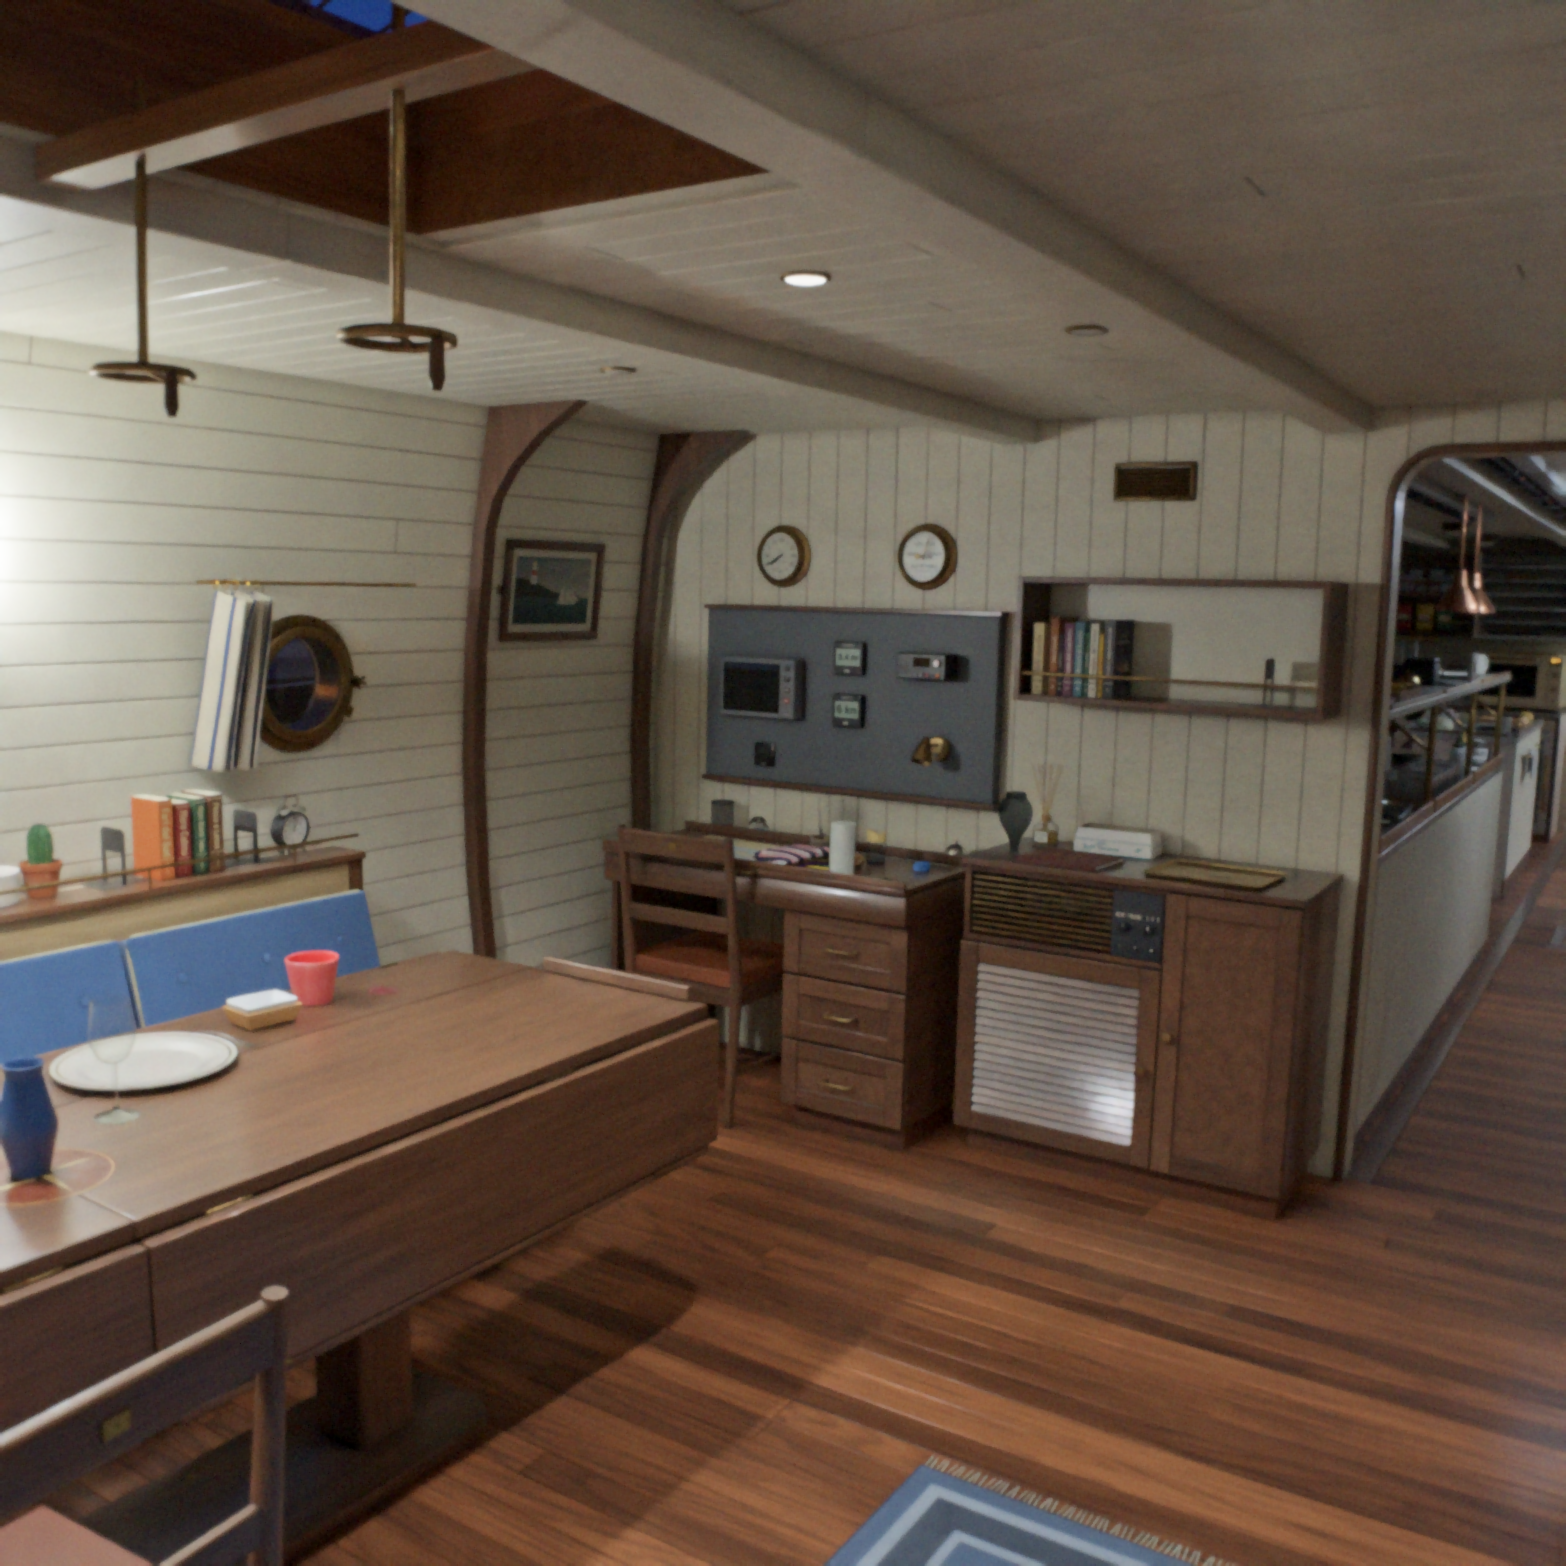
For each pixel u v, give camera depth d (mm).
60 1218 1938
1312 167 1715
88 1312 1857
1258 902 3619
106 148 1601
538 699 4660
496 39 1192
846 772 4712
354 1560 2336
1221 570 4022
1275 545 3932
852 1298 3292
